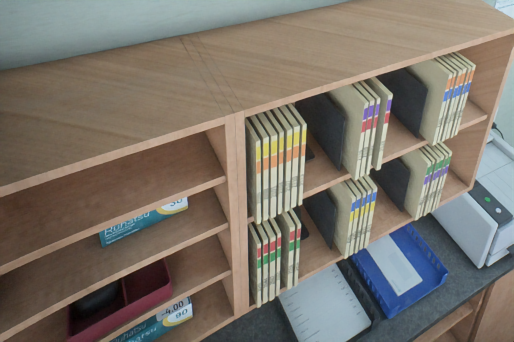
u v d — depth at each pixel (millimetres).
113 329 966
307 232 1351
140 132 781
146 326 1072
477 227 1625
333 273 1607
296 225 1101
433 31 1167
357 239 1282
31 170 703
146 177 901
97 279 879
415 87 1238
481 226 1606
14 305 850
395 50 1073
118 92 860
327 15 1185
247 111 854
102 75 898
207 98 868
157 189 880
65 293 861
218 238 1136
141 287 1025
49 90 850
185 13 1024
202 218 995
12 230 802
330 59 1015
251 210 1026
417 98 1241
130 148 757
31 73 886
